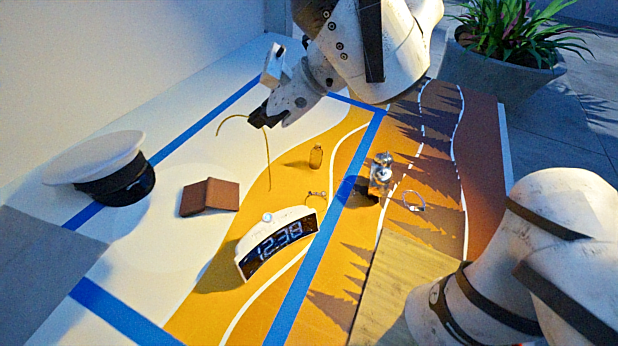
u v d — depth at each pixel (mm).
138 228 606
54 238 574
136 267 547
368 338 483
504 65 2055
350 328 503
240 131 868
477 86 2304
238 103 975
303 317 509
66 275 525
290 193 711
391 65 252
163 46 912
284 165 780
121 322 479
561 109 2616
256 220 646
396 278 563
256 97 1011
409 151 869
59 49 651
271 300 525
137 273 539
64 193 653
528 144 2177
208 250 585
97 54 733
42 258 543
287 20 1740
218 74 1105
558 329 223
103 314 485
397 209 704
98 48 729
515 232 303
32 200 633
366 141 886
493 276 335
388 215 688
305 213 568
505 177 826
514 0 2303
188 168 741
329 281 560
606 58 3698
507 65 2050
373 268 574
